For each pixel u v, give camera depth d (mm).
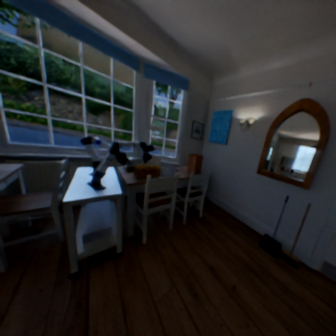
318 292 1206
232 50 1672
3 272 897
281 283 1221
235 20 1275
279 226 1727
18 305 763
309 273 1395
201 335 791
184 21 1397
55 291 854
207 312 903
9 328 679
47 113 1419
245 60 1808
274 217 1770
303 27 1211
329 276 1374
